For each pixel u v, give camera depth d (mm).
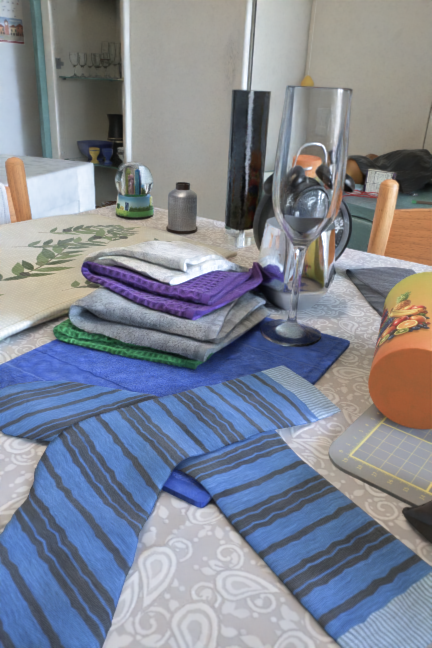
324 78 2036
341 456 346
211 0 1764
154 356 443
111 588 249
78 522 281
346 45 1953
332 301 603
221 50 1800
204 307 476
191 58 1875
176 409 376
